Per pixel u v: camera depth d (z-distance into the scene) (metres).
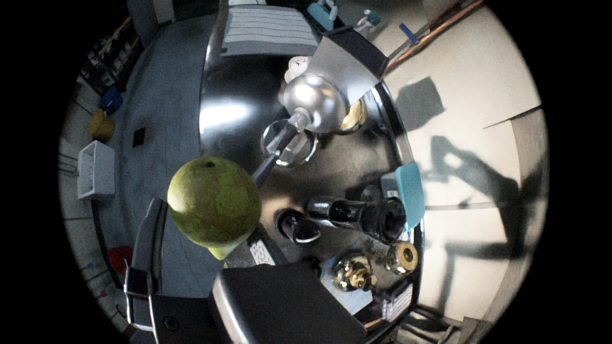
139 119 0.808
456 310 0.169
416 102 0.378
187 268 0.813
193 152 1.022
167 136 0.938
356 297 0.336
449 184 0.320
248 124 0.321
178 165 0.956
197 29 1.129
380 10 0.310
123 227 0.591
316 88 0.144
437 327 0.207
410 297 0.375
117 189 0.624
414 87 0.364
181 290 0.719
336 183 0.374
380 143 0.463
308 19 0.498
